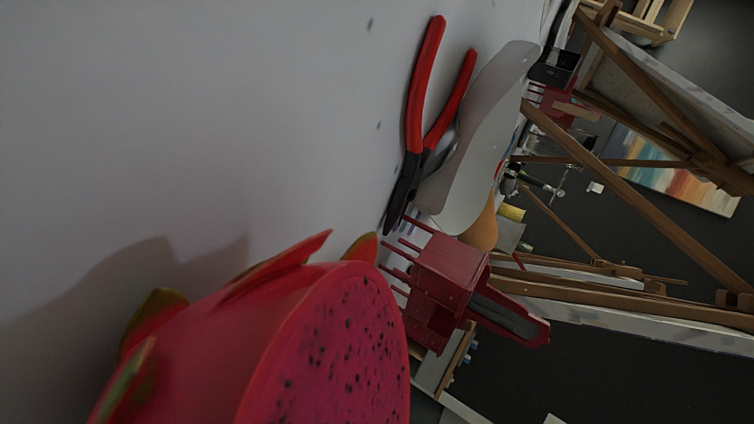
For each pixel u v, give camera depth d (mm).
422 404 4666
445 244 249
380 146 179
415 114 183
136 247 82
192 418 50
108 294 81
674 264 2202
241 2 79
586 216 2388
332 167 146
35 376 74
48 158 60
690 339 322
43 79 55
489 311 273
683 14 2185
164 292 86
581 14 672
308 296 68
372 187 193
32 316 68
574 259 2389
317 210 151
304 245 78
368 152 170
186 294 103
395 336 112
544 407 2366
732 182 707
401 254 241
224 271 114
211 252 105
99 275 77
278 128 108
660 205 2254
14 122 54
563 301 371
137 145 72
